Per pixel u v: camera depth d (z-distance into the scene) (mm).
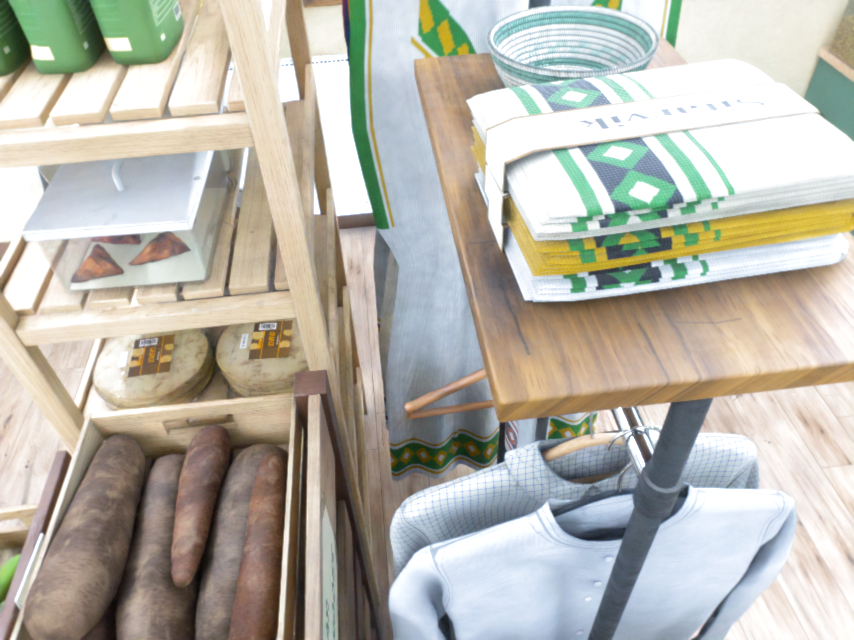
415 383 1324
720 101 490
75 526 768
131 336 1186
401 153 961
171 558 790
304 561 874
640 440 587
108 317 910
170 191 895
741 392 430
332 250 1314
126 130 726
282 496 825
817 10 2358
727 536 758
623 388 414
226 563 796
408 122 928
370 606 1390
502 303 471
